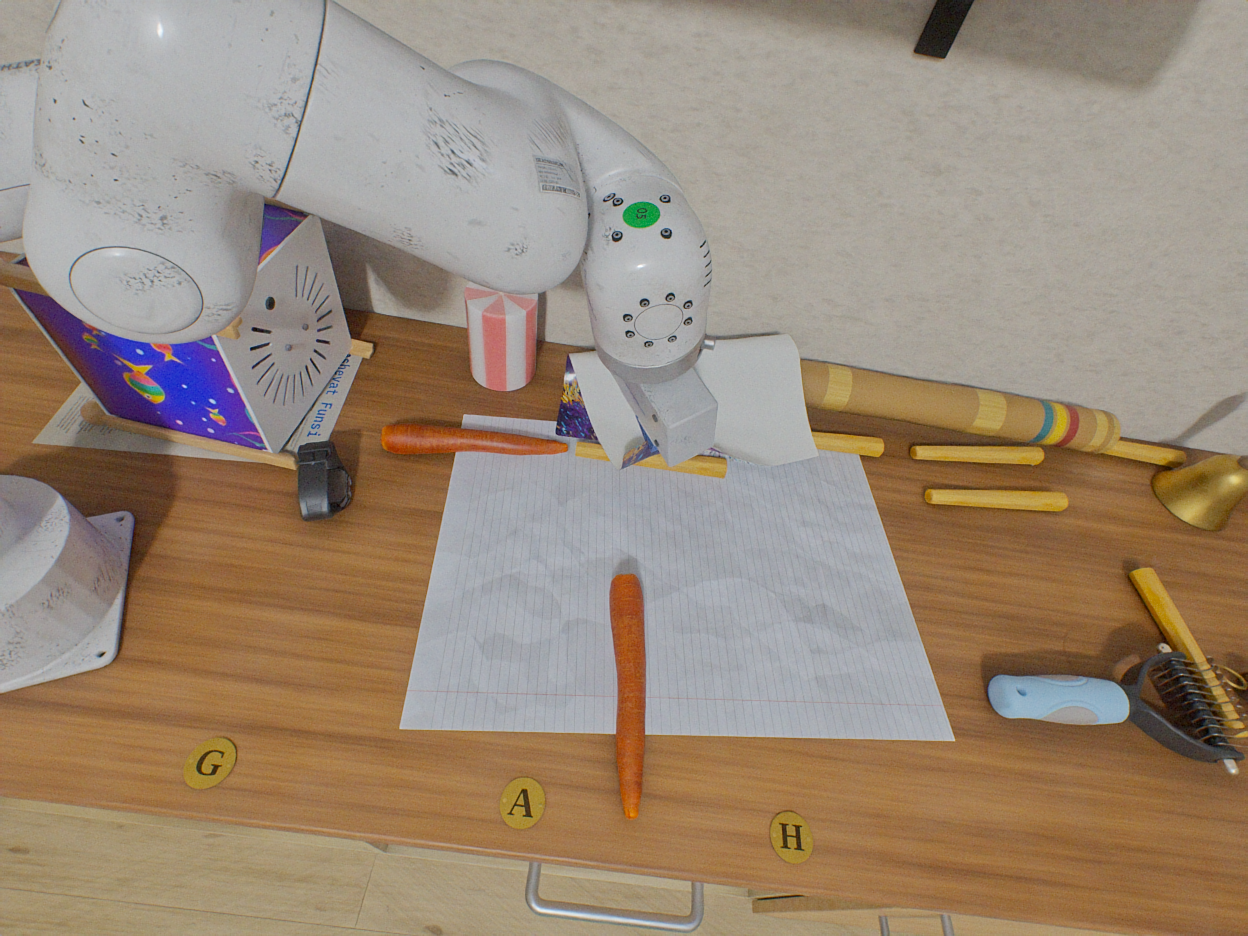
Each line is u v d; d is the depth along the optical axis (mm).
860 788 428
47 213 217
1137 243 535
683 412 402
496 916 977
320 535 494
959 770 445
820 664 482
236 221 253
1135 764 467
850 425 662
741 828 402
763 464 583
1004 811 432
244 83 198
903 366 669
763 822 406
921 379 682
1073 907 400
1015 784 445
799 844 400
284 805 376
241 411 484
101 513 480
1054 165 491
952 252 558
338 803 380
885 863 401
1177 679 487
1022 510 618
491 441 554
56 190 213
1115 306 586
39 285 401
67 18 184
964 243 550
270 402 501
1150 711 460
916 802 427
